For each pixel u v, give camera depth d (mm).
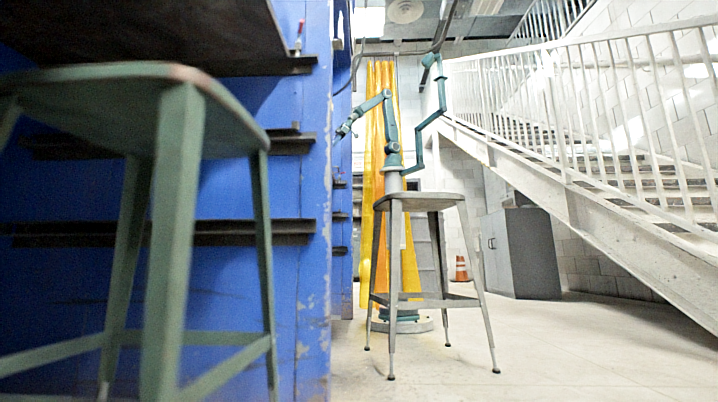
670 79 2675
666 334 1640
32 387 754
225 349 753
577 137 3731
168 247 358
